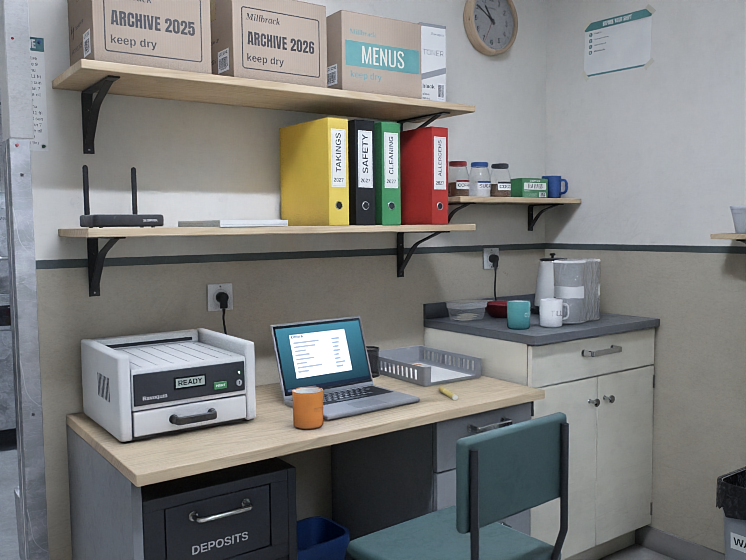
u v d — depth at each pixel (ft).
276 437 5.868
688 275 8.584
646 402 8.943
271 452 5.626
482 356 8.285
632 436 8.812
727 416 8.287
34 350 6.487
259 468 6.305
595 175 9.578
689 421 8.672
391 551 5.660
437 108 7.770
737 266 8.102
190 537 5.805
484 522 4.998
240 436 5.907
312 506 8.301
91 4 5.730
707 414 8.482
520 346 7.801
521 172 9.985
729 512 7.232
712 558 8.508
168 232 6.100
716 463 8.424
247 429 6.109
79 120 6.606
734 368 8.191
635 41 8.989
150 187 7.017
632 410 8.783
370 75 7.286
